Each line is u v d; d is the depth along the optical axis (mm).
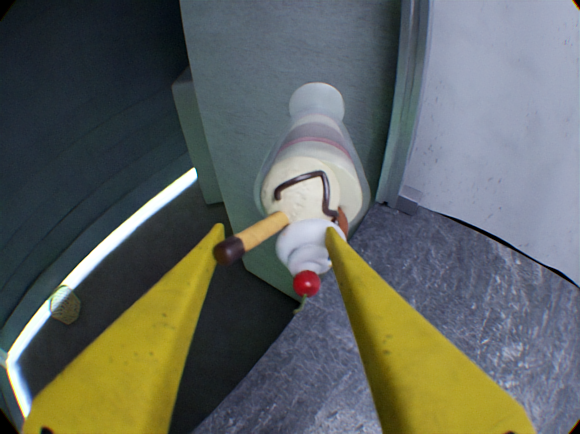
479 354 265
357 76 425
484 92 283
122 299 1252
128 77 1211
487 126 314
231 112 685
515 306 302
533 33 162
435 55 292
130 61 1160
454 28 246
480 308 315
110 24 903
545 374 196
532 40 171
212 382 965
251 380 279
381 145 491
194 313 76
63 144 1017
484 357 259
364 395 257
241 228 1105
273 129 637
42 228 1030
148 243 1551
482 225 420
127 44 1079
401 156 398
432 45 285
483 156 348
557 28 119
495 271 356
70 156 1085
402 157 398
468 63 270
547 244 321
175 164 1833
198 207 1767
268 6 410
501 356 251
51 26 573
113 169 1398
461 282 353
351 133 516
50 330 1020
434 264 383
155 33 1192
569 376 163
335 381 274
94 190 1321
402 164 406
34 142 828
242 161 800
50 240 1098
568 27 98
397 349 56
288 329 329
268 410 250
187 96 1195
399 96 336
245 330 1154
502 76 248
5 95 523
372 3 311
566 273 308
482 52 245
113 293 1276
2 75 436
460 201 423
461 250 396
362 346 68
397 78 319
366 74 412
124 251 1505
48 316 1089
